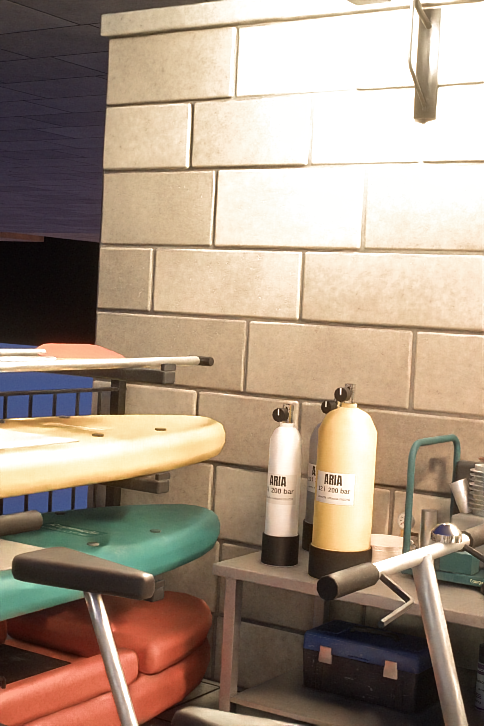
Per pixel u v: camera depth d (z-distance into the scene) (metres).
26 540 3.483
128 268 4.609
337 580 1.480
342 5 4.042
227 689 3.600
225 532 4.377
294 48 4.193
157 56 4.515
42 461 3.076
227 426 4.361
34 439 3.259
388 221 4.003
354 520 3.421
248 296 4.309
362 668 3.603
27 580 2.050
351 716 3.471
